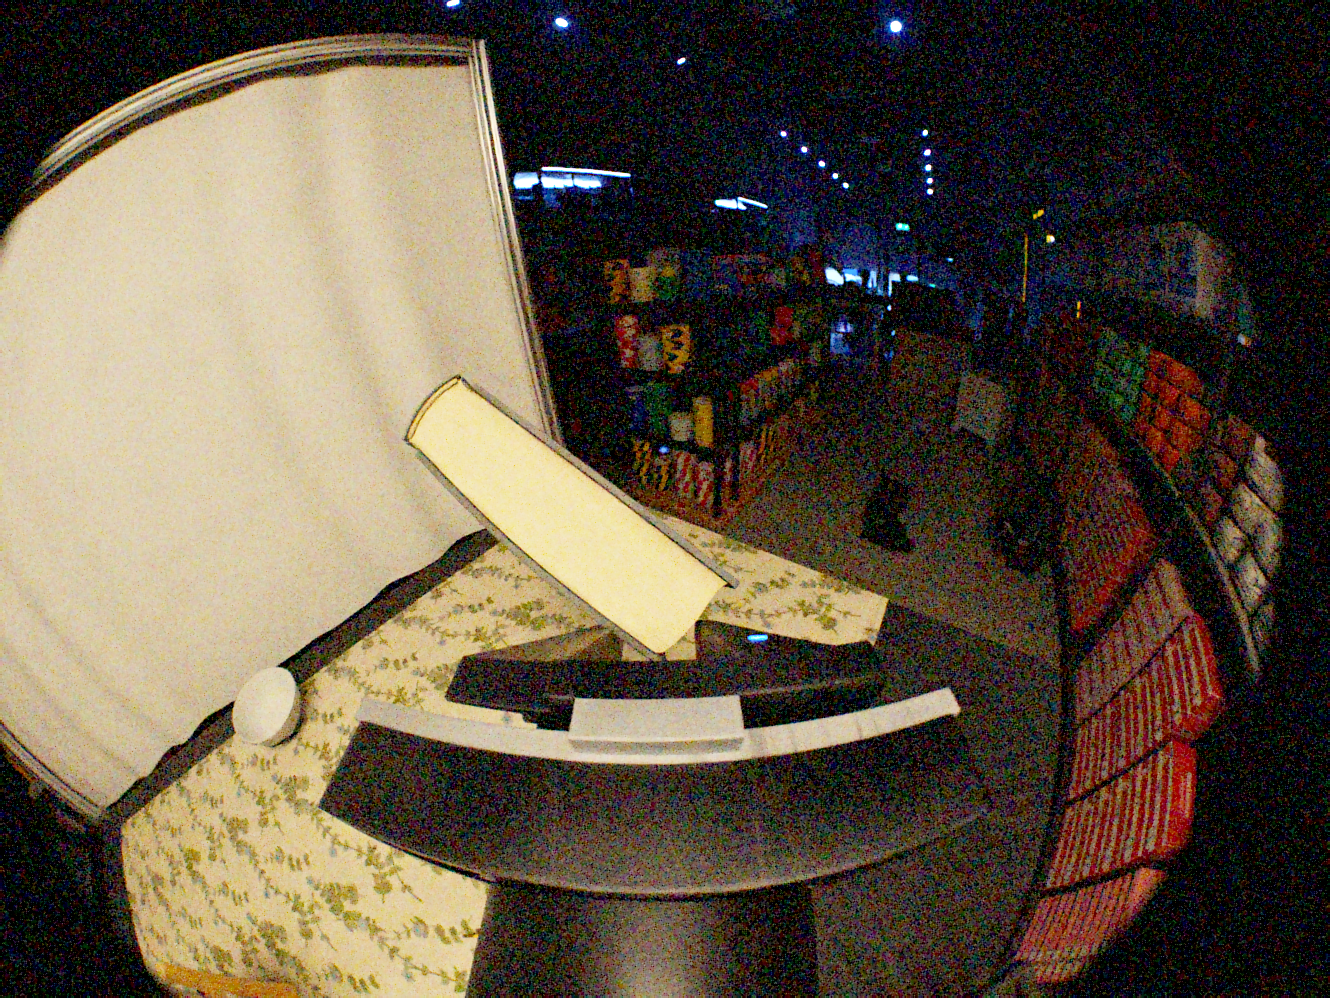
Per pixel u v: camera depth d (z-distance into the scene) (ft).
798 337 6.222
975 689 0.873
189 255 0.622
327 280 1.173
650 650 0.404
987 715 0.771
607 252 11.639
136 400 0.640
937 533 4.548
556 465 0.461
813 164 21.003
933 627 1.157
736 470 5.500
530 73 6.683
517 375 2.144
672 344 4.584
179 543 0.933
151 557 0.803
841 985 0.257
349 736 1.112
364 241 1.225
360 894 0.569
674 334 4.498
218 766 0.825
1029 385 5.337
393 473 1.723
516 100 7.031
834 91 6.781
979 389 6.006
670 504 5.970
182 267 0.620
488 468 0.469
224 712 3.179
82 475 0.443
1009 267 9.493
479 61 0.969
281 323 1.092
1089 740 0.995
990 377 5.861
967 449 6.291
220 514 1.090
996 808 0.493
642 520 0.437
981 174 11.145
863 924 0.406
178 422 0.838
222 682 1.121
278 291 1.020
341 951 0.349
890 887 0.470
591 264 10.972
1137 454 1.927
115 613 0.621
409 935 0.484
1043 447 4.313
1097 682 1.255
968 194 13.500
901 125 13.507
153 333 0.619
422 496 1.914
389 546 1.833
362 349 1.438
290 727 1.024
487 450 0.474
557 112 8.080
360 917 0.492
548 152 8.691
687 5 7.890
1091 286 1.906
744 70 12.502
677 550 0.428
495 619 1.622
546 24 5.656
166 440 0.809
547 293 10.337
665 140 11.442
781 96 15.887
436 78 0.982
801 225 22.765
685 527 1.982
